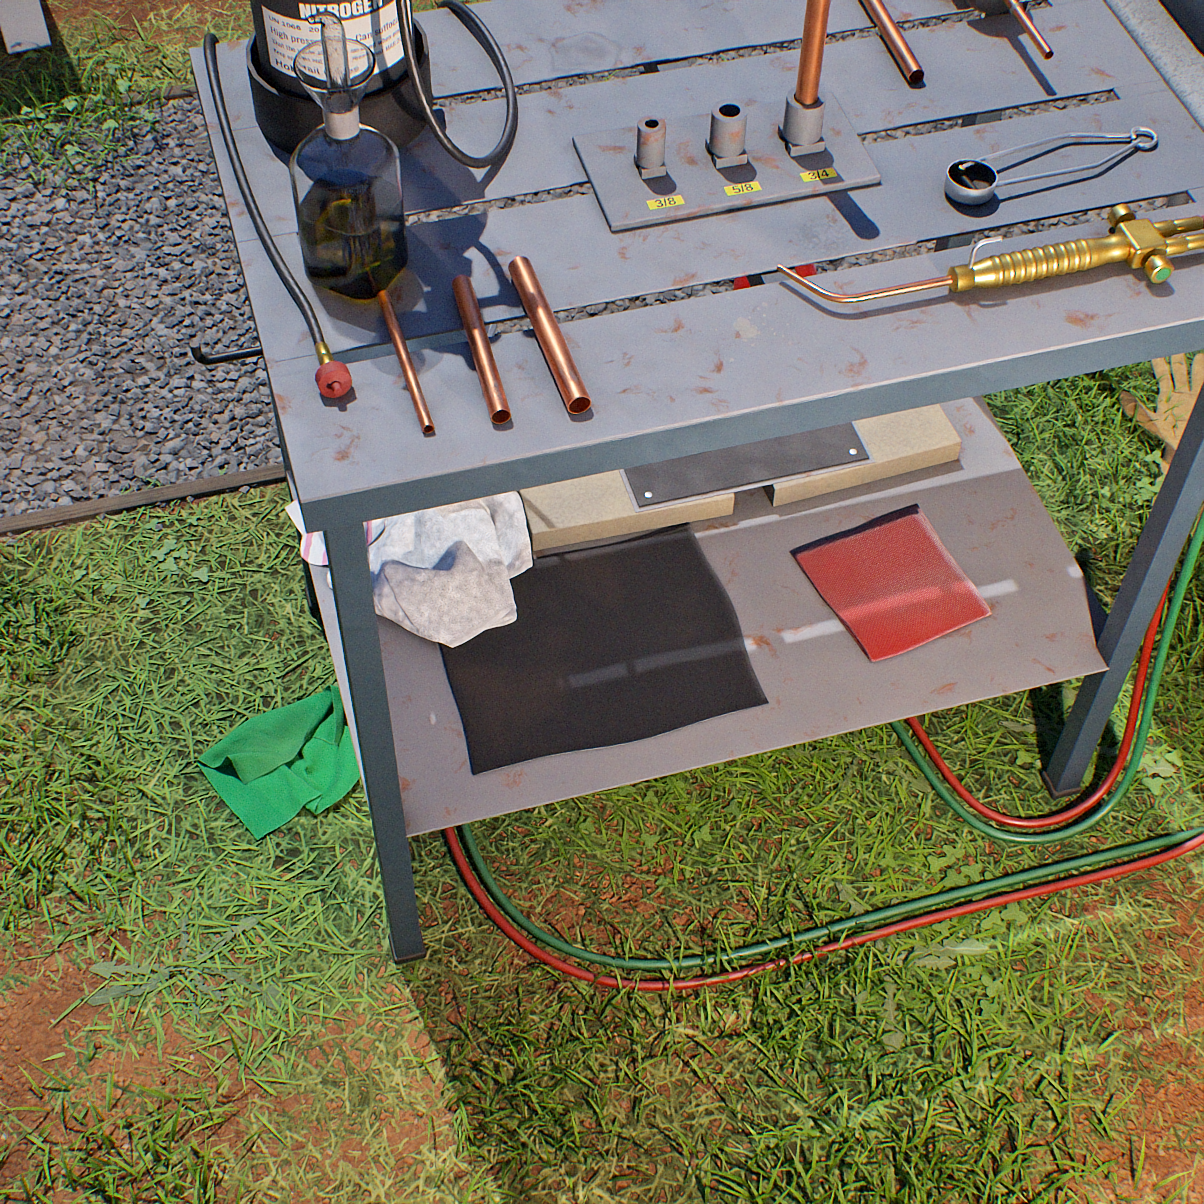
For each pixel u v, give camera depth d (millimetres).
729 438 1399
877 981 1963
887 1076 1901
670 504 1979
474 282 1458
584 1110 1858
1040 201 1528
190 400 2477
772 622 1925
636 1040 1902
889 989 1958
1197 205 1528
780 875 2044
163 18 2992
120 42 2951
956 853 2059
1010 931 2002
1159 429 2439
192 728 2152
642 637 1905
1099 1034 1933
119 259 2636
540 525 1959
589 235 1494
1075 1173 1798
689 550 1978
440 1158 1842
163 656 2214
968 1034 1930
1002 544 1994
